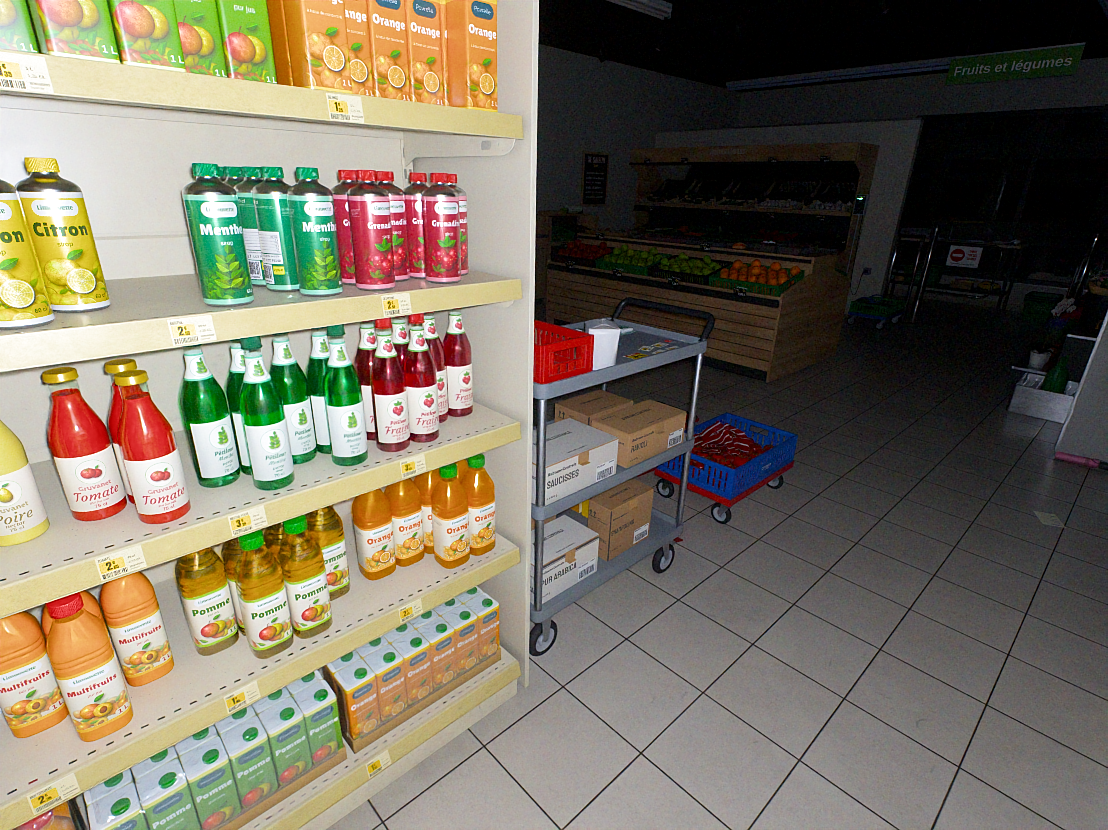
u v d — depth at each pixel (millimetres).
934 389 4568
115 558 884
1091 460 3289
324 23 902
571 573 1874
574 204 7935
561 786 1472
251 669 1136
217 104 807
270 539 1197
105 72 721
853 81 8566
